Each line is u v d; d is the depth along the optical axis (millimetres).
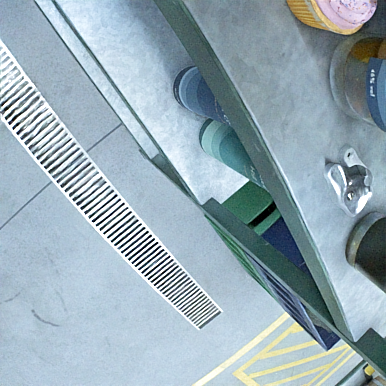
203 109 629
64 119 1139
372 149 309
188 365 1786
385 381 2702
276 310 1895
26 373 1412
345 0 182
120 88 692
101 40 641
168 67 714
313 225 308
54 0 575
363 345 425
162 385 1774
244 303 1768
